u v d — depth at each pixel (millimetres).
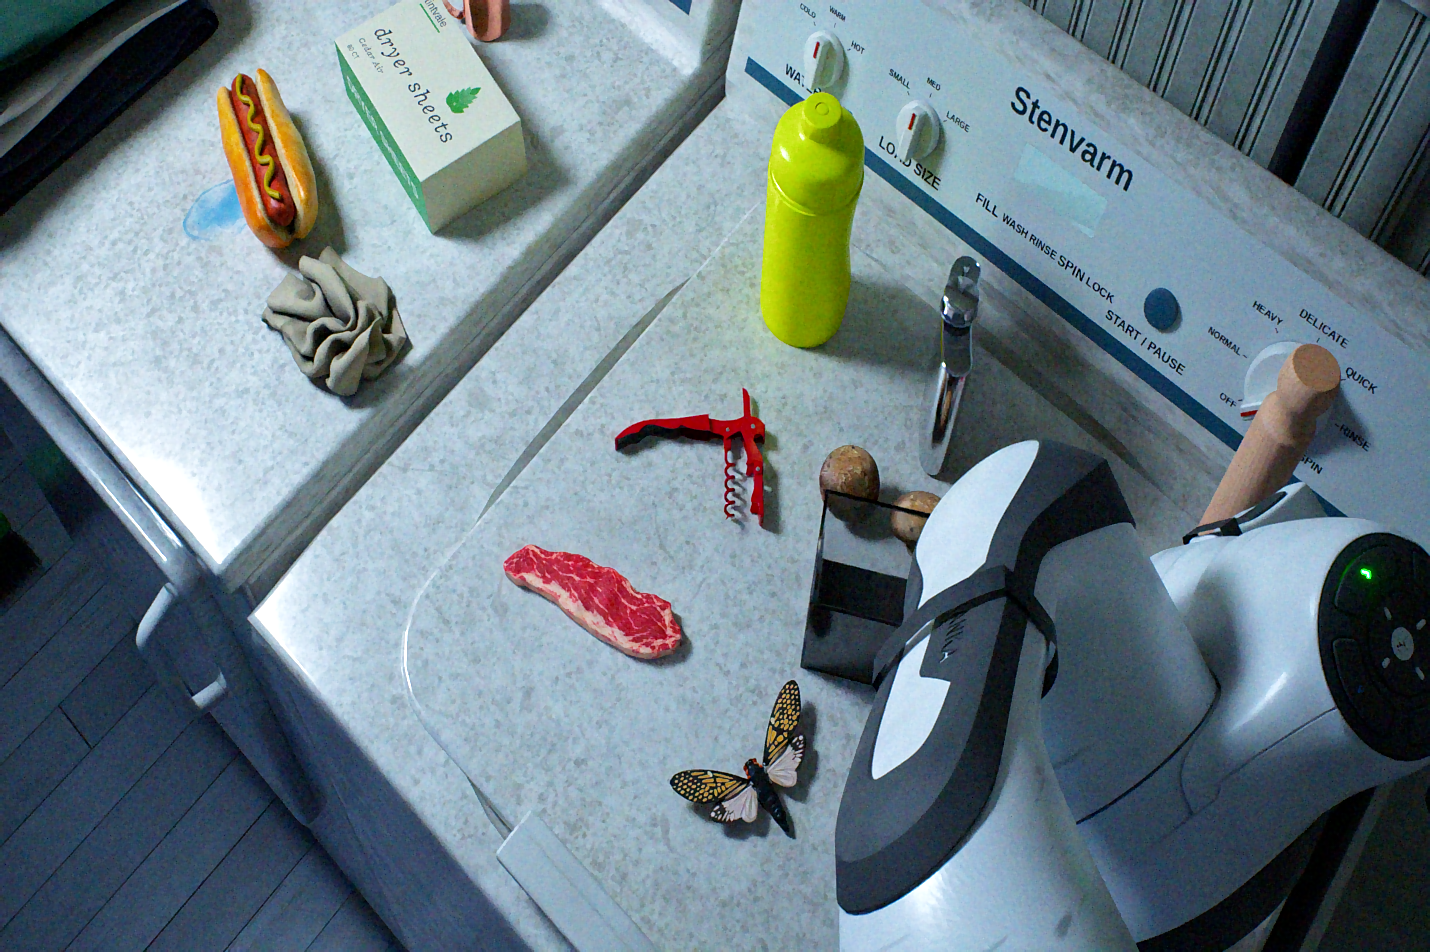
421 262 1118
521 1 1259
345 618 970
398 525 1005
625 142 1181
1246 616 527
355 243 1126
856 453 991
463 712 932
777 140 960
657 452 1029
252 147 1116
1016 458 540
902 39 1063
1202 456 1022
